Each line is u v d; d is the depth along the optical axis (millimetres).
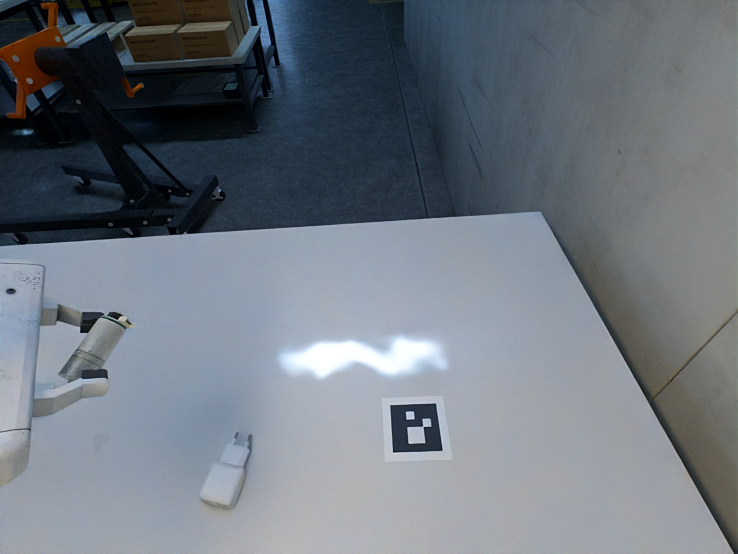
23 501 501
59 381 620
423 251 785
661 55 600
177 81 3103
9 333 306
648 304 658
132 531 473
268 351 640
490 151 1457
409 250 789
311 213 2171
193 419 566
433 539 453
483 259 761
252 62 3323
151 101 2839
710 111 520
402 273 746
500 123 1333
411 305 692
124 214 1996
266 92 3267
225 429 554
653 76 619
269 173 2477
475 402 564
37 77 1627
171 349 652
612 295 756
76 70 1573
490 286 713
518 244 786
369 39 4242
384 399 573
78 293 751
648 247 650
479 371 597
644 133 646
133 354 648
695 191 551
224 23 2520
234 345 651
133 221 1992
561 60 902
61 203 2357
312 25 4721
